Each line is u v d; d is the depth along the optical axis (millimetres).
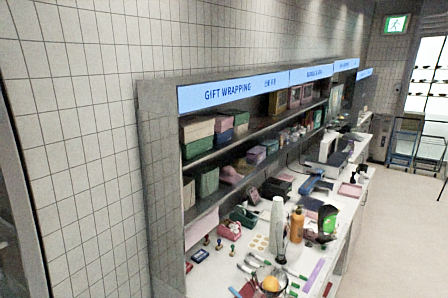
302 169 2767
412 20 4804
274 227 1567
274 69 1893
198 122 1259
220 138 1455
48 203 984
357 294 2482
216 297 1345
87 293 1189
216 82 1245
